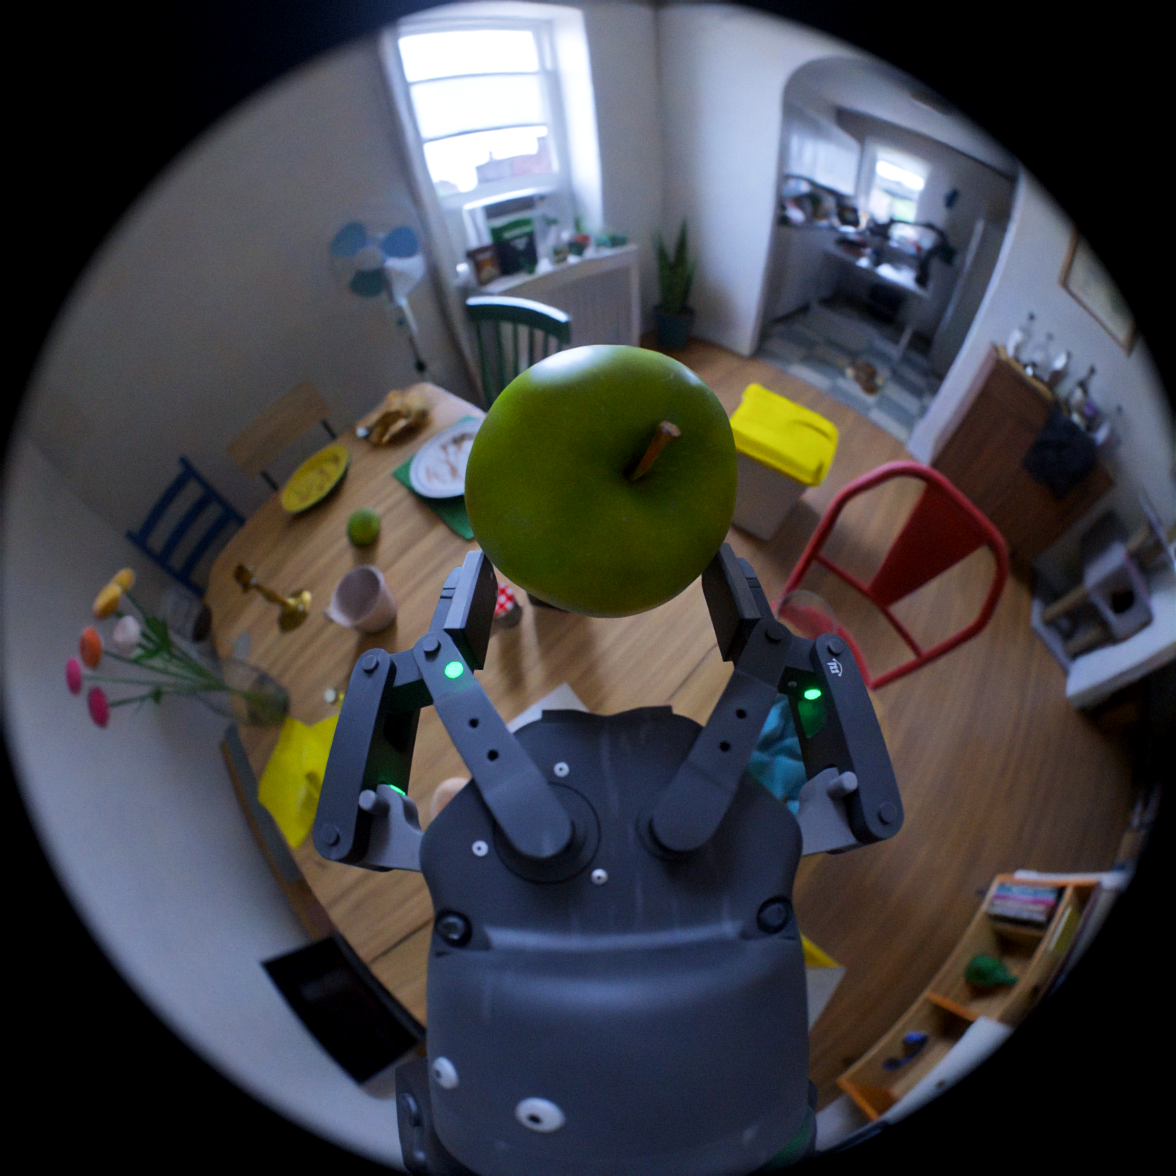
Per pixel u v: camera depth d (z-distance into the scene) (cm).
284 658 51.7
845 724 7.6
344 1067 17.9
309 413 95.9
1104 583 58.5
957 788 87.3
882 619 121.9
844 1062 36.8
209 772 62.0
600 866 6.0
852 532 140.4
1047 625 102.4
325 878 35.4
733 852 6.0
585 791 7.1
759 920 5.1
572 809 6.8
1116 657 54.3
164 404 59.5
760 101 55.3
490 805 6.2
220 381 74.7
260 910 43.7
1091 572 68.2
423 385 84.1
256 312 69.6
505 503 8.7
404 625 52.8
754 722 7.4
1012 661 103.5
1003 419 82.7
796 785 36.2
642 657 48.1
